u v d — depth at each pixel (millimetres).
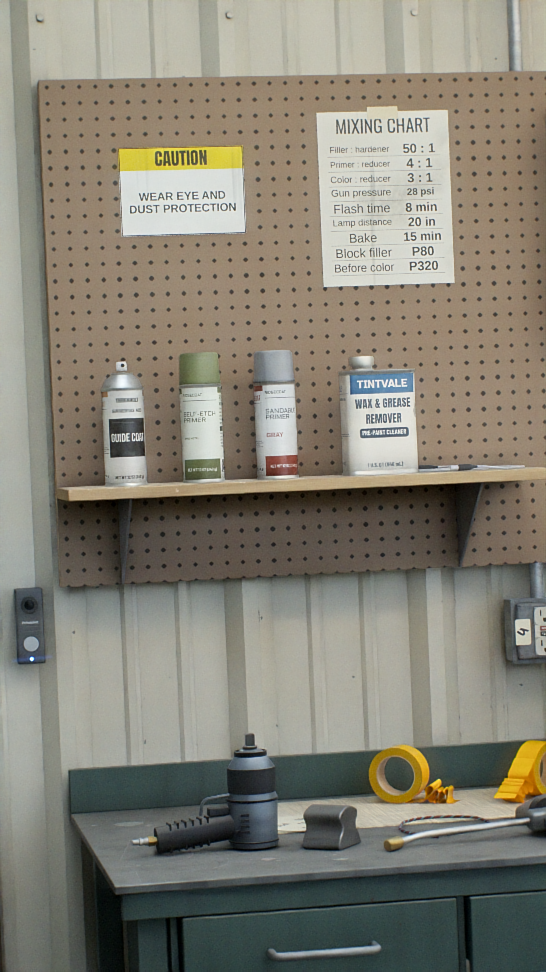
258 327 3965
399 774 4018
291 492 3977
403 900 3368
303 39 4039
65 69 3975
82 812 3933
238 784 3508
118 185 3924
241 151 3955
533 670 4119
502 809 3775
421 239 4006
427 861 3366
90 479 3923
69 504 3918
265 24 4028
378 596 4073
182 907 3306
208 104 3946
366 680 4067
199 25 4010
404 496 4008
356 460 3854
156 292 3936
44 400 3954
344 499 3992
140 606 4008
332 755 3999
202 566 3955
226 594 4027
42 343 3951
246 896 3321
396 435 3868
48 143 3904
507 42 4096
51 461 3956
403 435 3871
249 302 3962
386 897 3353
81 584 3923
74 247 3914
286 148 3968
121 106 3923
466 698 4101
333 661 4062
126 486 3763
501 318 4031
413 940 3360
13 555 3972
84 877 3978
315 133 3976
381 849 3477
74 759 3969
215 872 3350
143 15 3995
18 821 3980
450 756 4032
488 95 4022
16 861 3980
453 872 3368
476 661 4102
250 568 3968
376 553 4002
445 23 4078
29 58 3942
